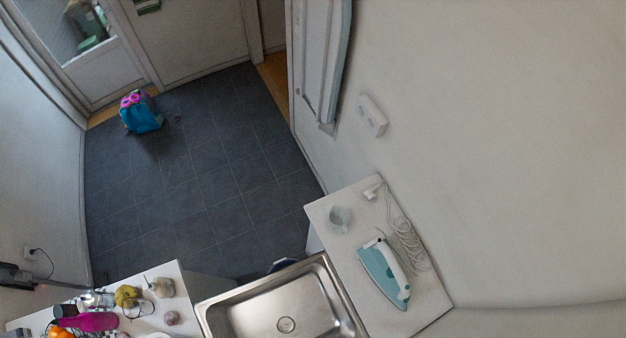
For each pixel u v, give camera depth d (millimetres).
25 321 667
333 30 724
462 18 379
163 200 1896
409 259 865
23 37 1163
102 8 1490
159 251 1725
